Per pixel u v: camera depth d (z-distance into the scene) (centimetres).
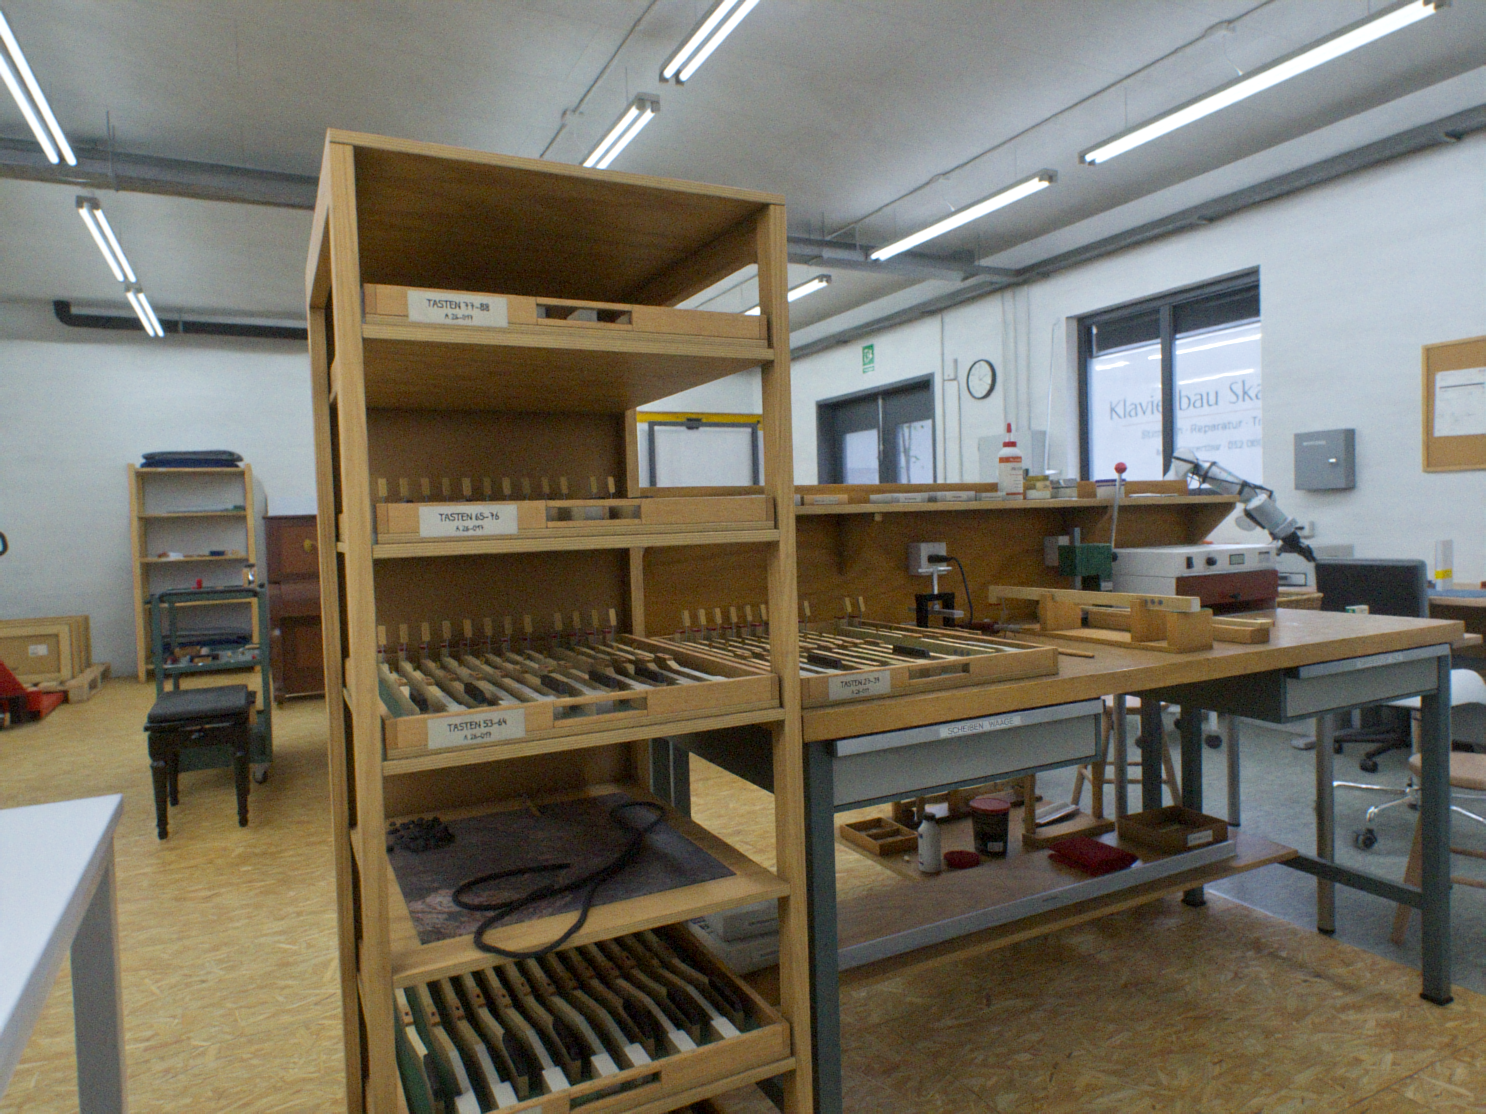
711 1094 121.9
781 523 125.0
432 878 132.4
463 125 443.9
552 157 485.8
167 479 793.7
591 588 177.3
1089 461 640.9
